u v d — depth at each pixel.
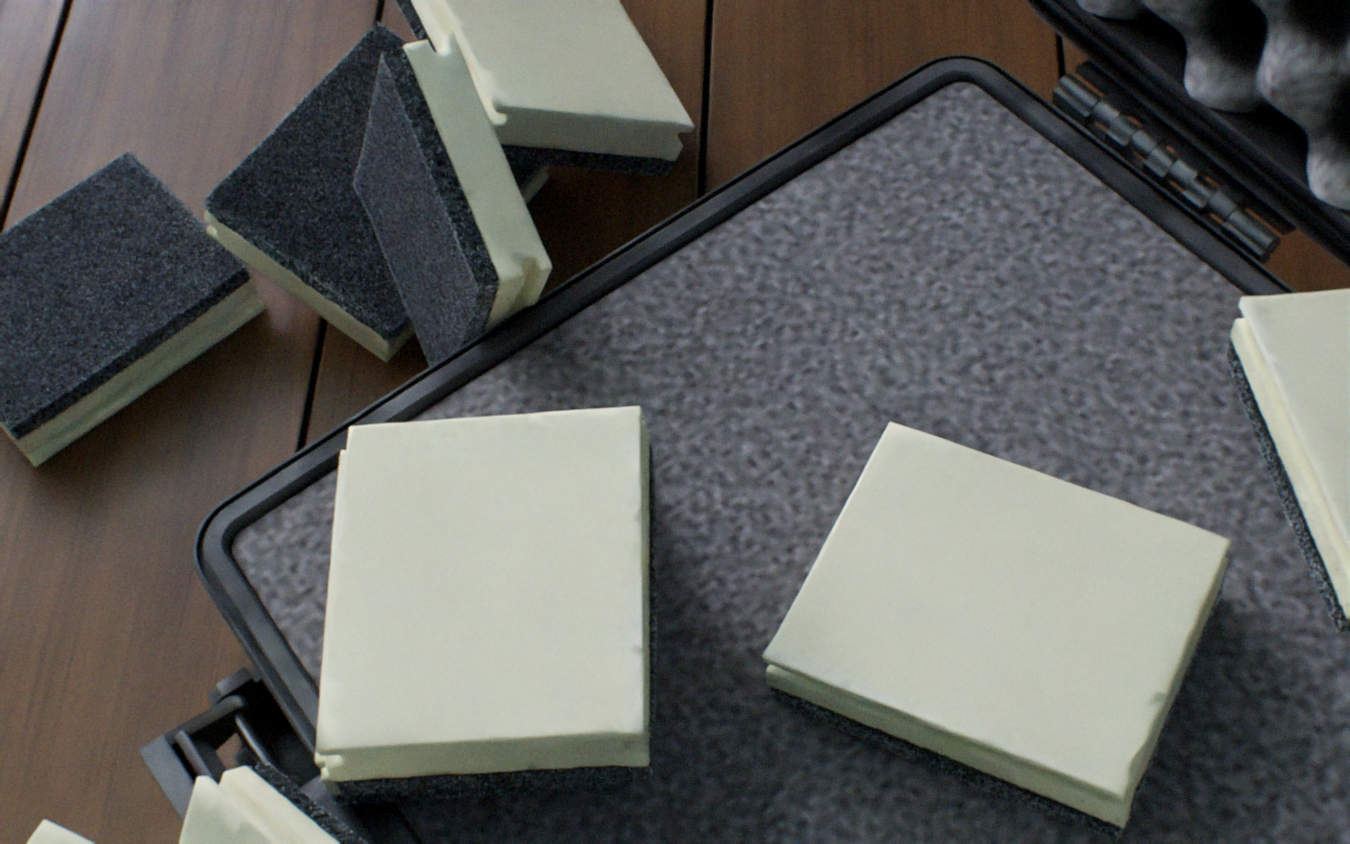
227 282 0.798
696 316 0.703
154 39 0.923
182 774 0.617
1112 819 0.567
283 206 0.789
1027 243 0.706
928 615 0.592
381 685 0.567
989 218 0.714
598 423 0.611
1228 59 0.702
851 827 0.588
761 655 0.624
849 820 0.590
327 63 0.901
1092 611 0.587
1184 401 0.661
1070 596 0.590
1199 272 0.690
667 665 0.626
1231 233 0.701
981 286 0.697
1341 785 0.580
